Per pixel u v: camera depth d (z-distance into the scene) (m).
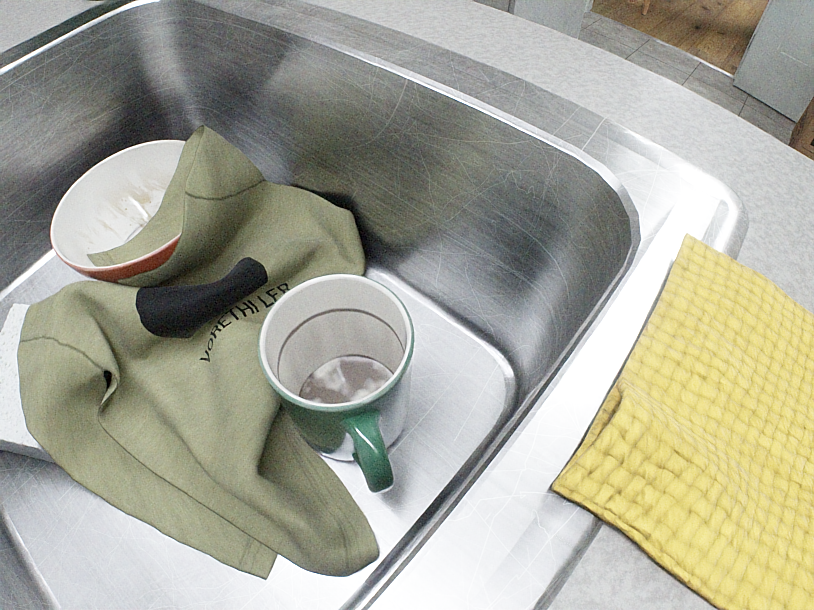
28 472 0.288
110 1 0.347
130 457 0.298
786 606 0.105
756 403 0.138
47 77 0.321
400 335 0.277
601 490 0.121
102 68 0.357
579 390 0.148
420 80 0.251
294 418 0.259
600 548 0.123
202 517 0.279
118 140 0.408
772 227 0.195
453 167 0.275
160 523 0.275
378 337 0.310
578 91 0.250
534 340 0.306
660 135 0.230
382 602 0.114
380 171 0.321
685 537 0.115
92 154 0.393
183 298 0.322
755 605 0.106
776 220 0.198
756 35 1.775
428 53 0.264
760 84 1.902
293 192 0.405
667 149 0.219
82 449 0.288
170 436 0.305
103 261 0.368
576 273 0.248
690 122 0.240
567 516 0.125
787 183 0.215
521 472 0.134
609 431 0.119
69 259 0.331
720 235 0.185
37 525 0.268
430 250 0.338
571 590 0.117
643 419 0.119
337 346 0.327
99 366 0.293
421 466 0.304
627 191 0.201
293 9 0.306
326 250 0.388
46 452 0.270
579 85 0.254
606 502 0.121
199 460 0.276
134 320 0.314
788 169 0.222
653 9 2.520
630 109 0.242
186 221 0.318
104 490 0.282
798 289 0.175
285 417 0.316
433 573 0.118
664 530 0.117
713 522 0.114
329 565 0.255
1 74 0.291
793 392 0.142
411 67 0.255
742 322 0.152
